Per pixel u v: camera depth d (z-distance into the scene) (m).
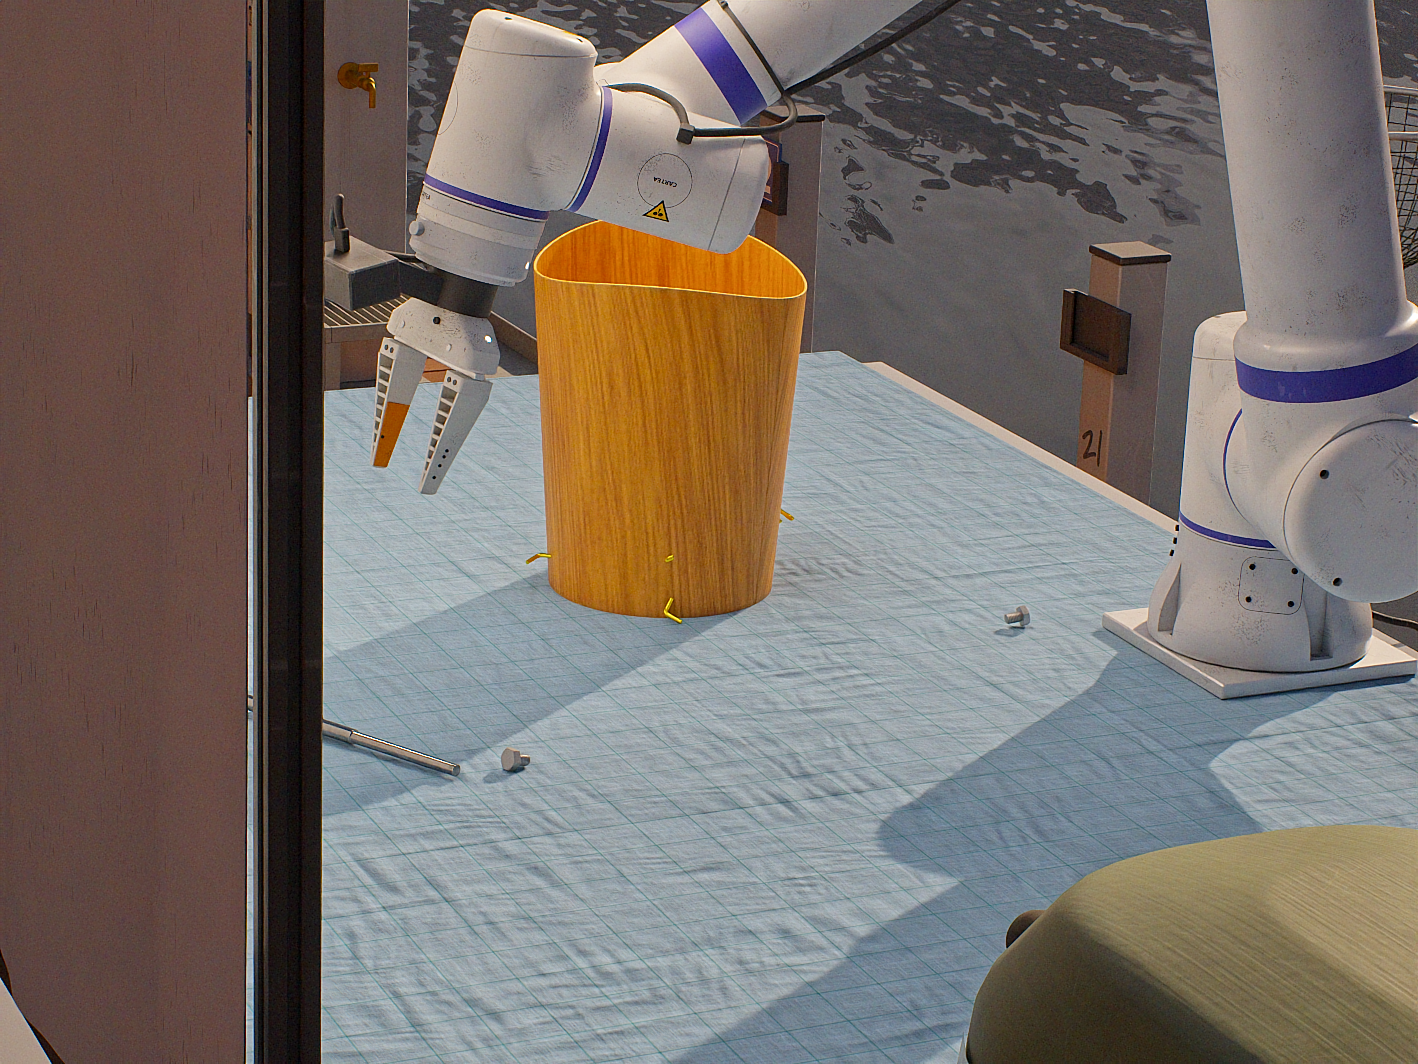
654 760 2.825
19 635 2.252
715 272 3.290
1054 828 2.719
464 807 2.713
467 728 2.878
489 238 2.658
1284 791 2.813
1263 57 2.737
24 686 2.253
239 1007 1.897
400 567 3.275
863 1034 2.354
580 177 2.664
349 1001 2.373
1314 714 2.988
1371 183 2.777
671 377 3.080
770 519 3.195
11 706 2.289
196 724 1.898
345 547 3.326
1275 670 3.041
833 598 3.237
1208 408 3.031
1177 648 3.078
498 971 2.428
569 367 3.116
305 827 1.863
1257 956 1.348
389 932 2.483
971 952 2.489
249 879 2.564
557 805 2.724
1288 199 2.773
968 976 2.450
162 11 1.825
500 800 2.730
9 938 2.377
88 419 2.078
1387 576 2.850
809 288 5.869
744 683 3.007
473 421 2.700
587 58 2.657
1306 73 2.732
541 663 3.036
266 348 1.780
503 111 2.638
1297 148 2.755
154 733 2.016
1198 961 1.355
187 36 1.787
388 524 3.401
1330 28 2.724
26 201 2.134
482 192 2.649
